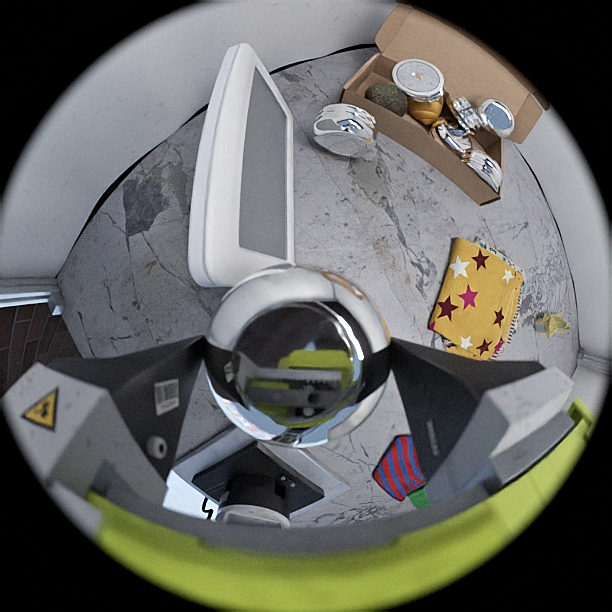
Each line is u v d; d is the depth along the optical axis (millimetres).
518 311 289
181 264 267
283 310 80
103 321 264
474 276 263
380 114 229
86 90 75
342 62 254
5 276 119
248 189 160
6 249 102
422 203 278
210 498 273
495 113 178
